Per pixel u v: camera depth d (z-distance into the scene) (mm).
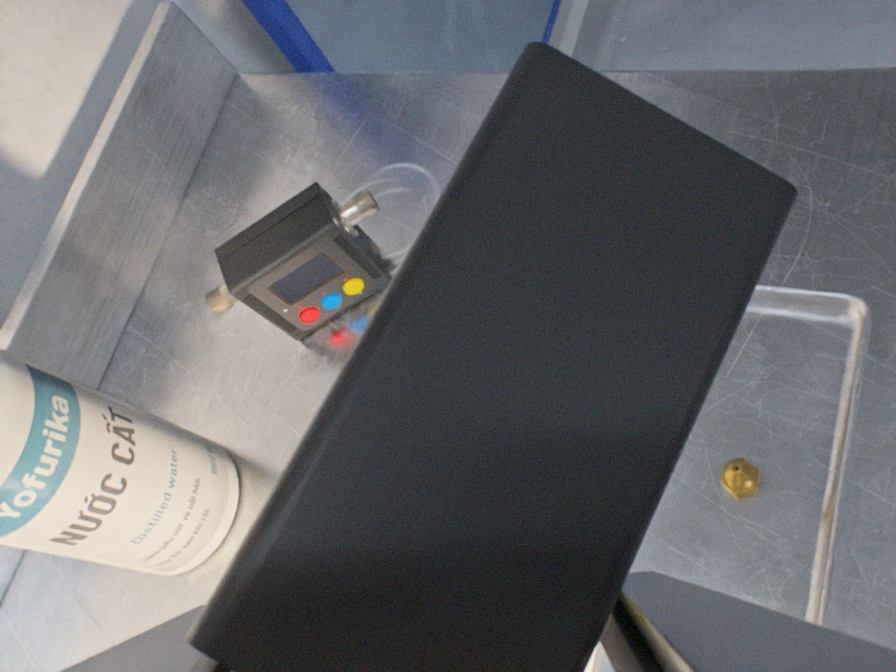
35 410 391
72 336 586
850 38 1499
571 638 86
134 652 93
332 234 488
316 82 651
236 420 552
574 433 90
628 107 99
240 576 83
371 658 83
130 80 608
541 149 96
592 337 93
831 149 466
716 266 97
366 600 84
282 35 728
